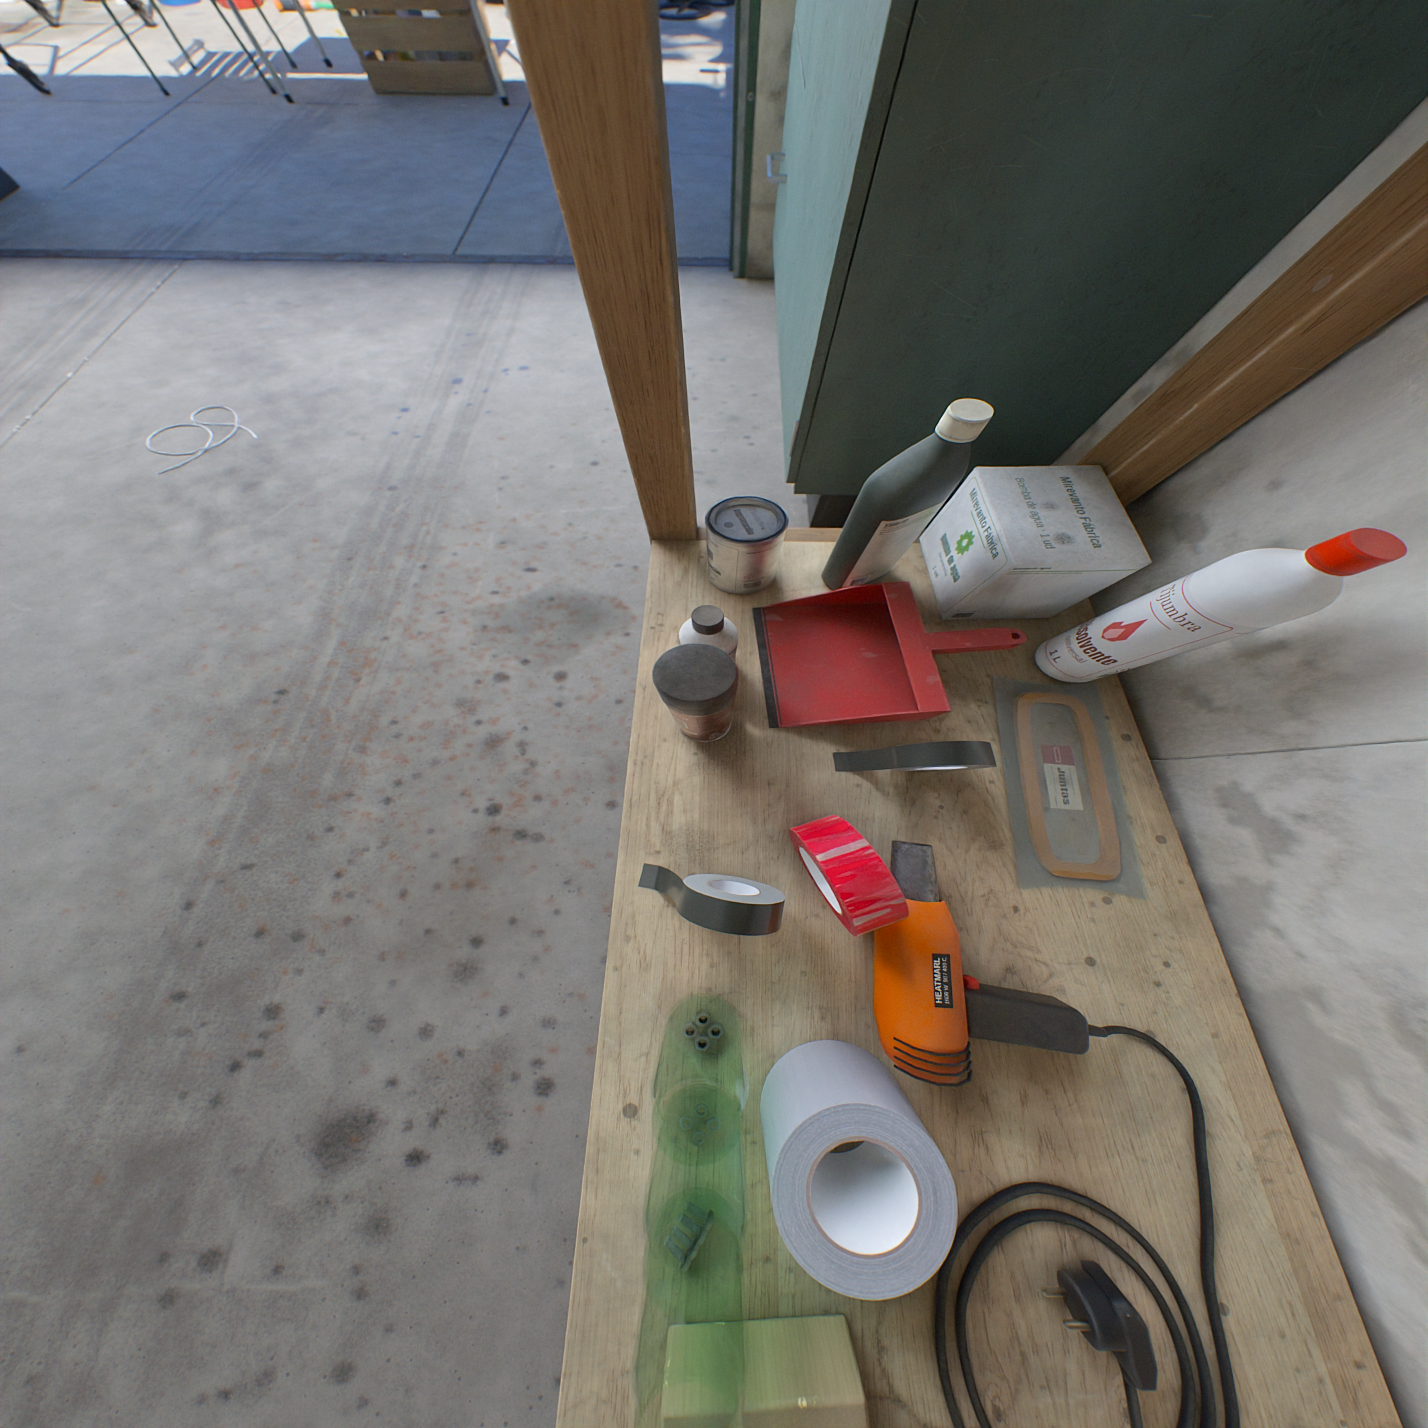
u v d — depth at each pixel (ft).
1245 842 1.268
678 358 1.085
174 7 6.613
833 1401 0.833
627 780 1.446
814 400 1.733
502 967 1.670
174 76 5.449
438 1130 1.480
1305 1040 1.129
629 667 2.184
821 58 1.534
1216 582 1.029
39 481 2.675
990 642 1.438
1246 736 1.271
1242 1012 1.199
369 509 2.596
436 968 1.667
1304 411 1.161
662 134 0.750
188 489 2.654
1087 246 1.232
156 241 3.834
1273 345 1.032
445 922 1.730
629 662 2.195
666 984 1.219
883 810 1.411
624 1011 1.194
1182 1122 1.106
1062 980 1.227
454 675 2.162
